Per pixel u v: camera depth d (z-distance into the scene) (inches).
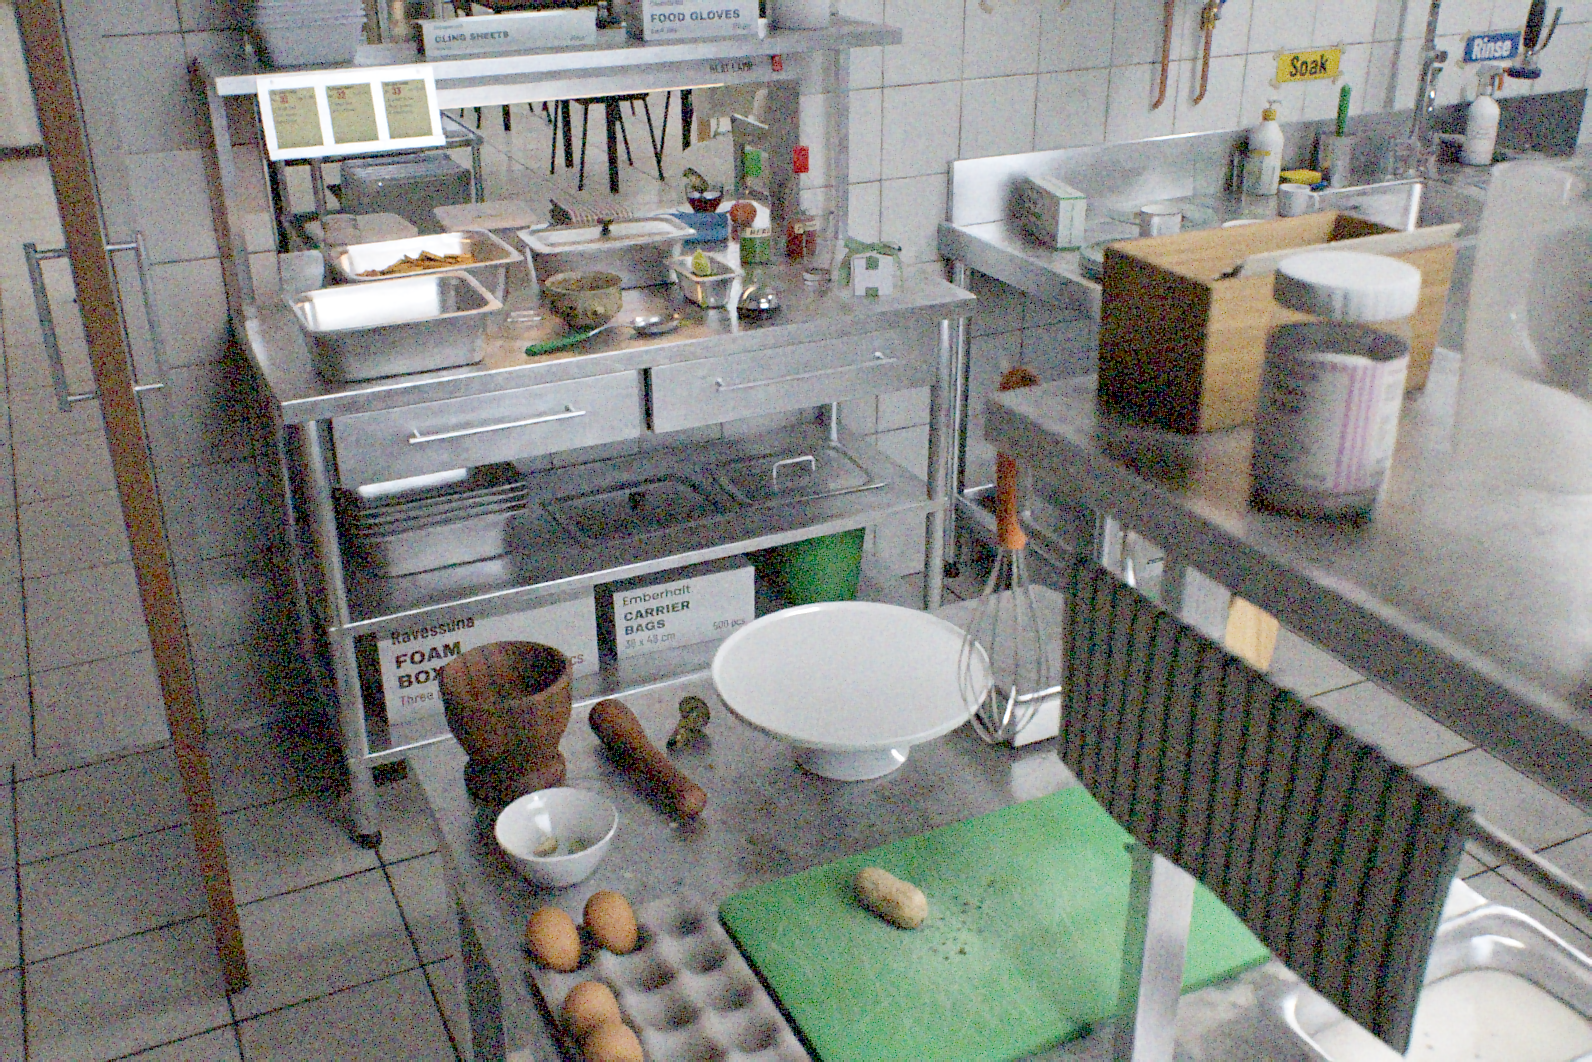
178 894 108.89
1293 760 28.46
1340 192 150.52
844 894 53.04
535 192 307.60
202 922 106.12
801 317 112.09
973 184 138.07
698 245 130.80
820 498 124.52
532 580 111.68
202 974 101.39
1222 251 35.73
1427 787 25.85
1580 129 170.57
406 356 100.54
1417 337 34.66
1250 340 32.47
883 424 144.90
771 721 57.26
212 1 106.80
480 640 114.73
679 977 48.47
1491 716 23.79
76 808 118.41
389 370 100.50
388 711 113.41
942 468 122.97
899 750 61.35
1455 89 160.26
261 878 110.42
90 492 173.39
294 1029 96.73
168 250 111.67
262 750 125.46
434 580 111.81
